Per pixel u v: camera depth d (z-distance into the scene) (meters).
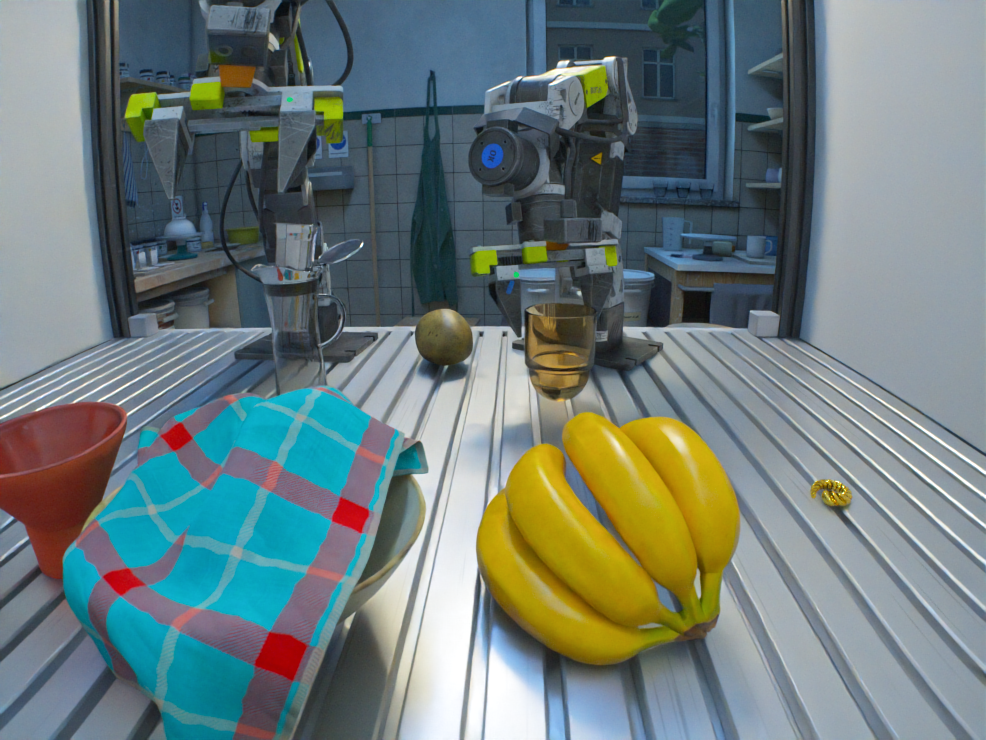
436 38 2.638
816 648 0.244
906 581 0.282
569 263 0.597
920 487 0.383
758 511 0.376
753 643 0.255
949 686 0.204
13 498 0.248
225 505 0.229
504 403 0.592
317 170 2.880
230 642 0.180
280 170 0.359
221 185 2.941
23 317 0.677
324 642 0.190
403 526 0.286
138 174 2.419
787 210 0.793
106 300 0.877
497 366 0.715
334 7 0.424
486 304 3.041
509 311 0.568
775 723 0.204
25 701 0.209
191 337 0.888
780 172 2.452
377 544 0.298
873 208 0.616
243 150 0.564
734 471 0.435
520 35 2.605
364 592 0.219
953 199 0.463
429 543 0.374
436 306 3.065
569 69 0.627
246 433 0.255
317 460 0.266
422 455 0.318
